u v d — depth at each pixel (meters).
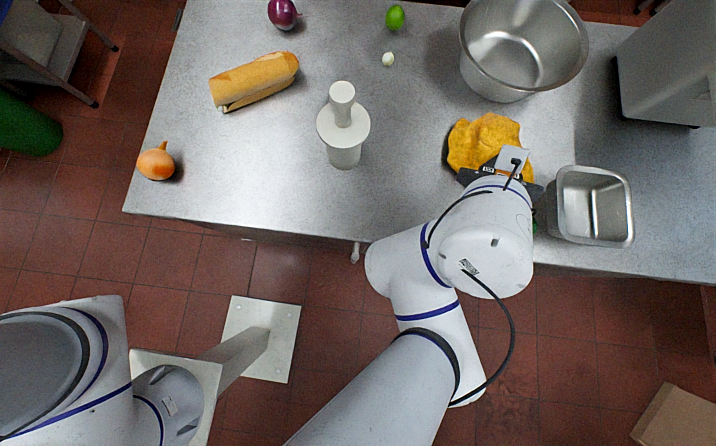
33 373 0.273
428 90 0.670
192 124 0.642
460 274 0.308
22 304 1.306
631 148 0.643
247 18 0.708
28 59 1.198
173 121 0.643
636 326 1.321
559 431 1.222
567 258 0.586
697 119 0.605
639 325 1.322
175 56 0.681
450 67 0.684
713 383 1.272
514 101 0.654
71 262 1.351
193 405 0.588
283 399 1.234
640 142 0.647
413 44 0.698
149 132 0.636
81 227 1.388
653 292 1.356
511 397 1.248
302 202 0.605
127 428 0.445
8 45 1.128
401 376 0.241
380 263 0.397
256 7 0.716
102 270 1.345
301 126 0.645
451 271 0.312
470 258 0.289
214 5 0.715
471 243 0.279
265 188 0.611
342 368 1.265
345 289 1.340
